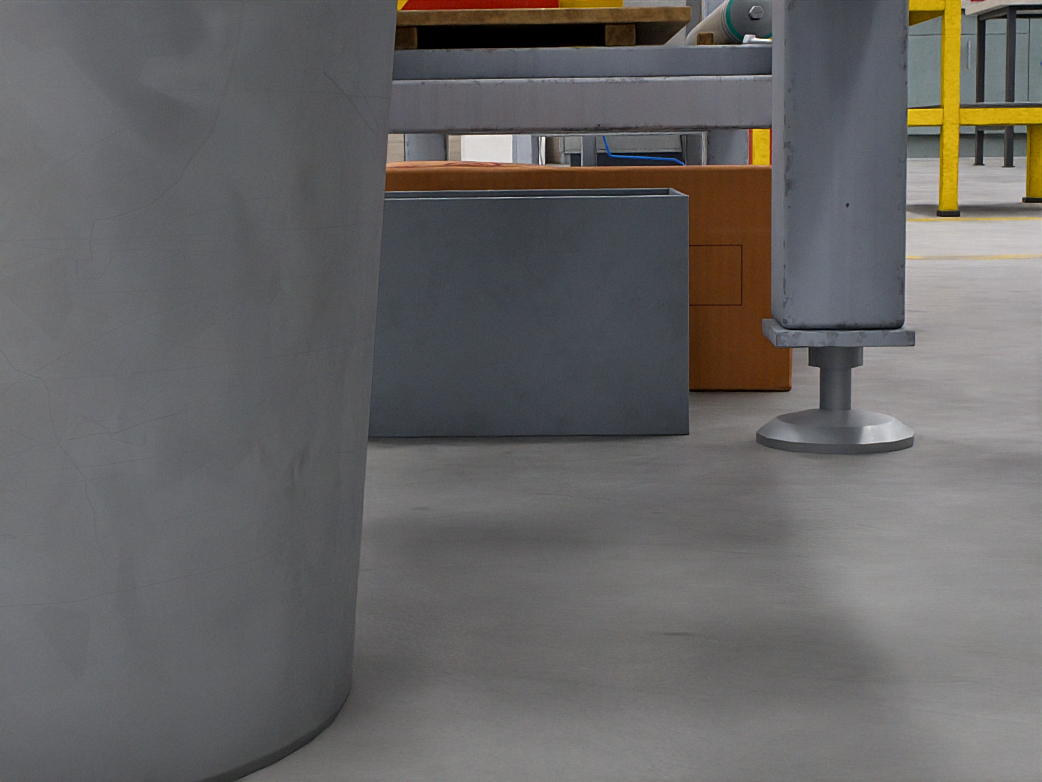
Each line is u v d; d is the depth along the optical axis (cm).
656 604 64.0
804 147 92.6
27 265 40.7
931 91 1119.9
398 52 148.5
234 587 45.5
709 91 143.8
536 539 74.6
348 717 51.9
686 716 51.6
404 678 55.6
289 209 45.2
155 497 43.4
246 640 46.2
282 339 45.7
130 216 41.7
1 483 41.4
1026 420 103.7
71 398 41.7
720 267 116.1
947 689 53.8
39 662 42.5
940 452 93.7
